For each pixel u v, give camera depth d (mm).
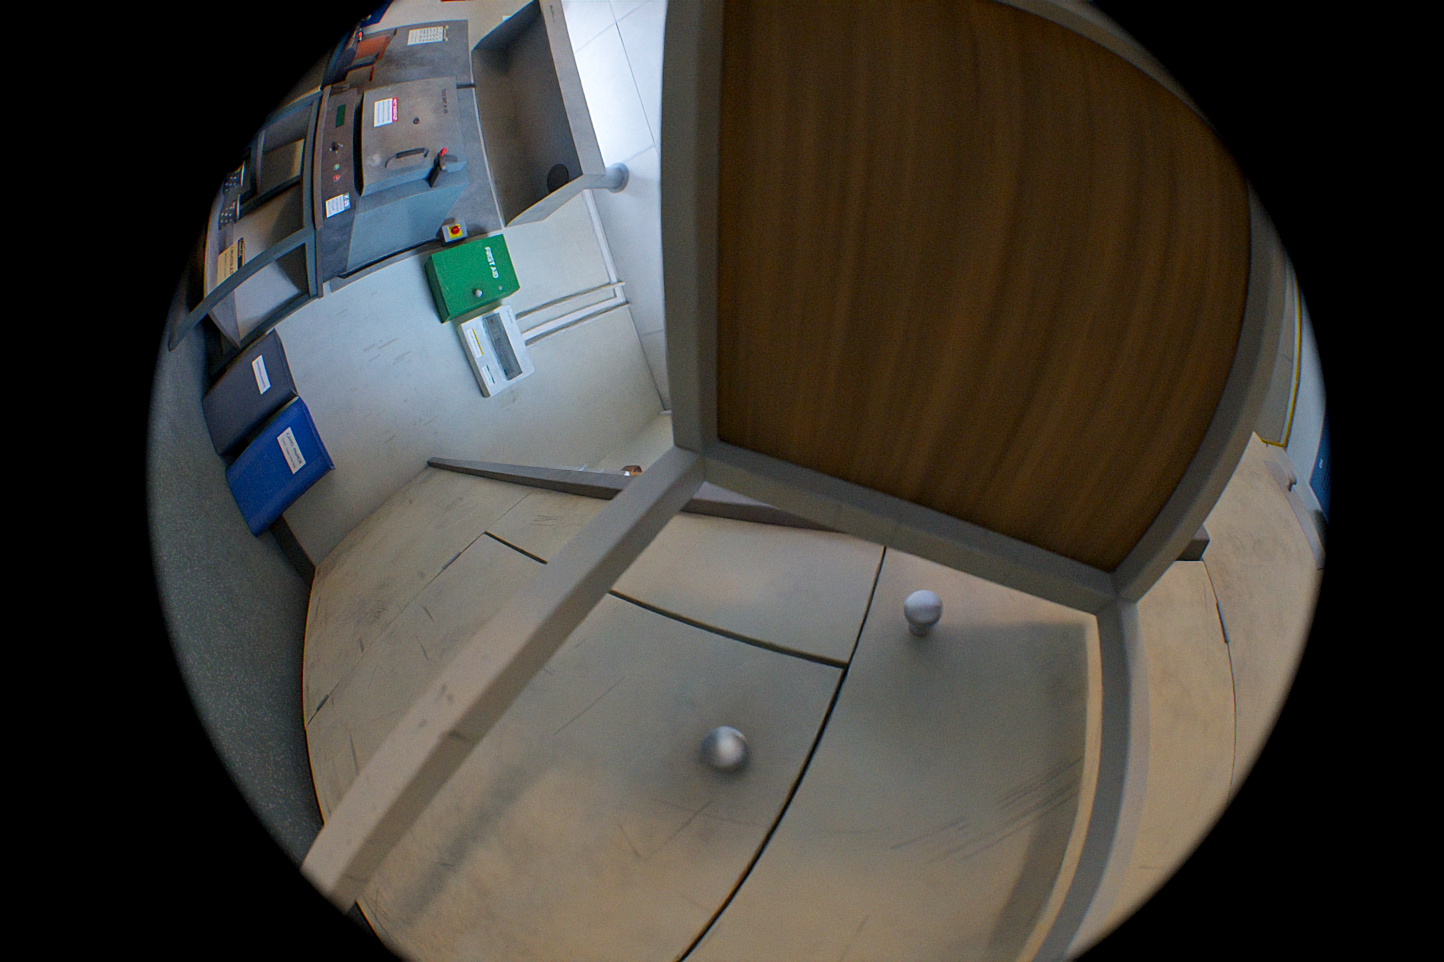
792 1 69
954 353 165
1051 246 106
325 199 336
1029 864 74
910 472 218
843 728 215
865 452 226
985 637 235
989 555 192
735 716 245
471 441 1512
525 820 171
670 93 116
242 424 364
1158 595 169
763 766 205
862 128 116
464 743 109
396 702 274
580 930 87
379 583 543
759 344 217
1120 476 140
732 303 209
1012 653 213
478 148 1101
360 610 467
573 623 176
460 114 889
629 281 2191
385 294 987
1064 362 134
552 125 1189
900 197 132
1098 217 82
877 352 186
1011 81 60
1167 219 51
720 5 77
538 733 249
